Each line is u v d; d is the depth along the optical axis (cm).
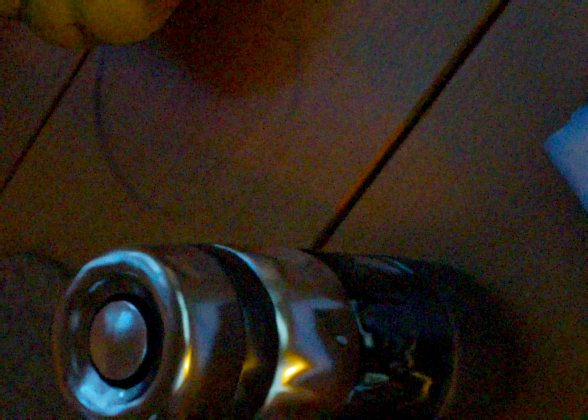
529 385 47.3
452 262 49.2
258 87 54.5
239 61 55.1
